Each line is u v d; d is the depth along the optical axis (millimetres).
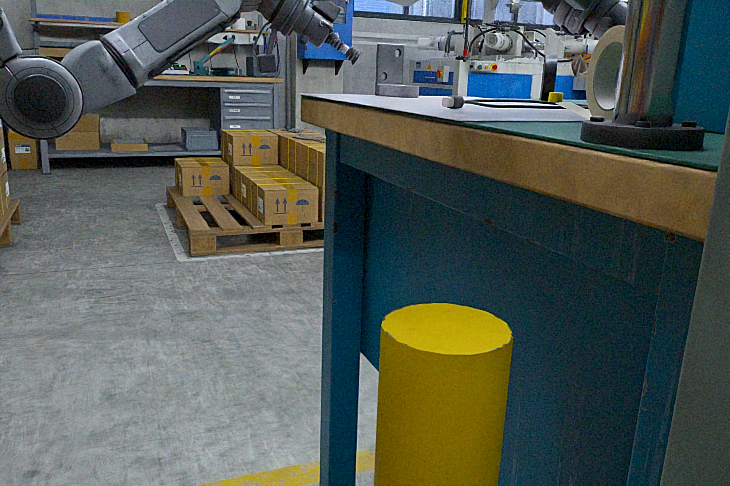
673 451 319
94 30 5630
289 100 6454
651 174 345
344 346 987
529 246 583
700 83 505
